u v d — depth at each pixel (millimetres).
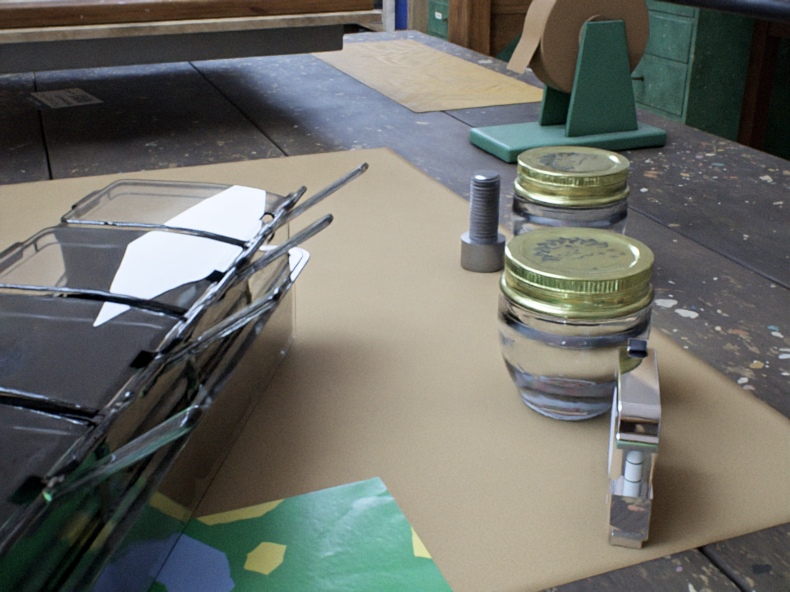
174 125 1022
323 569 359
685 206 760
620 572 359
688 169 857
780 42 3318
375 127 1010
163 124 1026
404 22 6393
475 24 1537
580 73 881
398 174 846
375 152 916
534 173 573
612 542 372
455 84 1218
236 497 402
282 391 486
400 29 6420
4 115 1067
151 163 883
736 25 3225
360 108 1095
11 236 701
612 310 422
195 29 900
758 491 405
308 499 399
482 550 370
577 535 378
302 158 897
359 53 1443
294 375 501
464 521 386
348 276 627
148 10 896
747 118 3260
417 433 448
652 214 742
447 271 635
